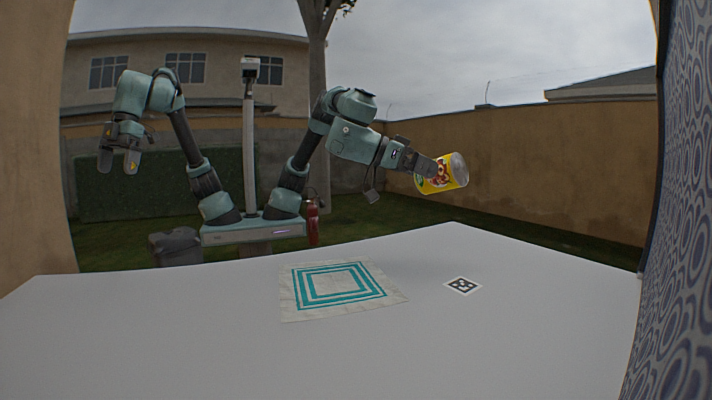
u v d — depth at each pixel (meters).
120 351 0.250
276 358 0.323
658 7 0.157
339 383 0.283
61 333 0.224
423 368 0.306
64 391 0.138
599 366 0.221
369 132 0.505
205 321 0.386
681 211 0.167
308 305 0.478
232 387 0.252
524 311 0.410
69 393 0.140
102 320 0.301
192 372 0.261
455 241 0.855
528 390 0.228
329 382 0.284
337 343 0.368
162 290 0.461
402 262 0.696
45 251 1.056
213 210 0.969
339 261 0.704
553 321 0.358
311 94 4.398
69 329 0.242
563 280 0.498
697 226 0.107
